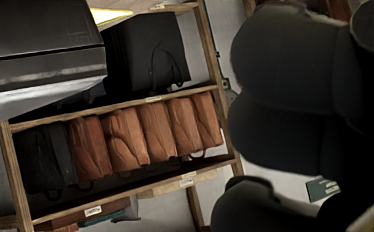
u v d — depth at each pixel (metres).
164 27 3.322
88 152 2.928
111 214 2.974
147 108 3.176
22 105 0.544
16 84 0.483
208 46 3.407
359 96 0.084
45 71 0.497
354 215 0.109
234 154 3.399
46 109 2.957
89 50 0.520
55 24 0.509
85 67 0.518
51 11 0.510
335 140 0.100
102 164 2.945
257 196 0.113
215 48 3.903
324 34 0.085
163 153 3.162
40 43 0.497
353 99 0.085
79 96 2.976
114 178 3.433
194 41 3.933
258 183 0.117
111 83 3.317
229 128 0.108
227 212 0.112
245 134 0.104
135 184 3.271
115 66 3.329
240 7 4.225
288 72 0.087
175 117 3.273
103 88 3.066
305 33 0.086
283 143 0.102
